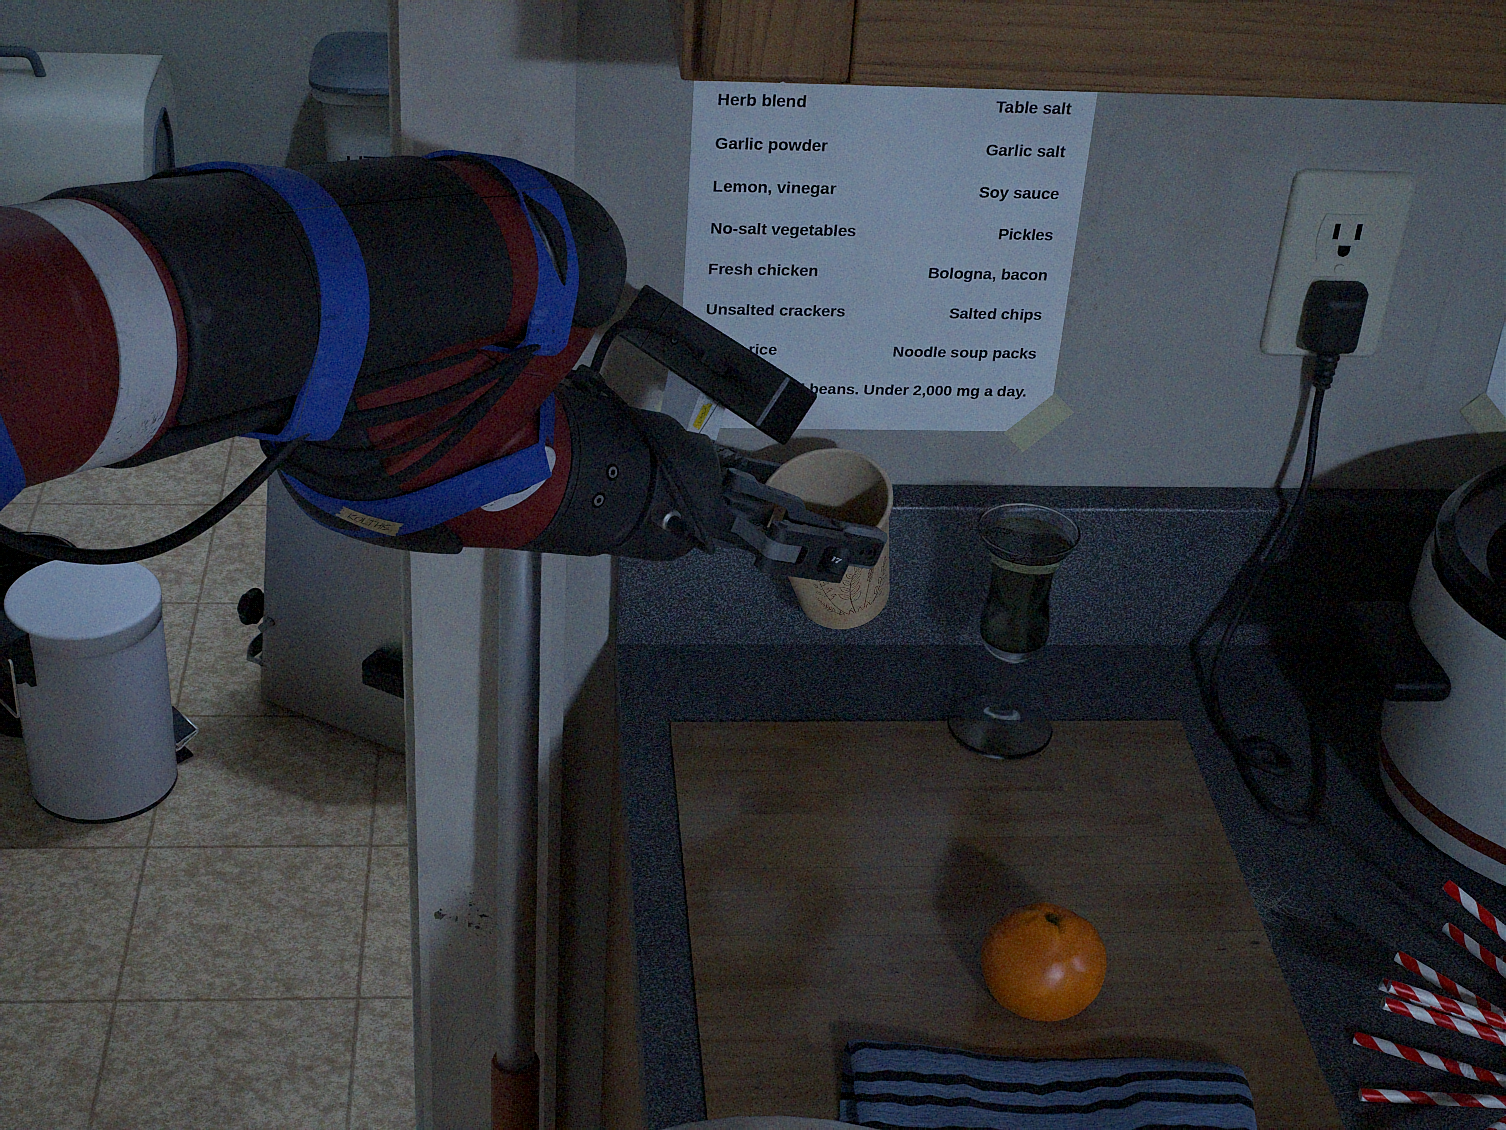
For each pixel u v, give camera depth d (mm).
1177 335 1307
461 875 1456
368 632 2664
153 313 719
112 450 730
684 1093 1058
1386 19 874
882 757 1281
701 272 1259
